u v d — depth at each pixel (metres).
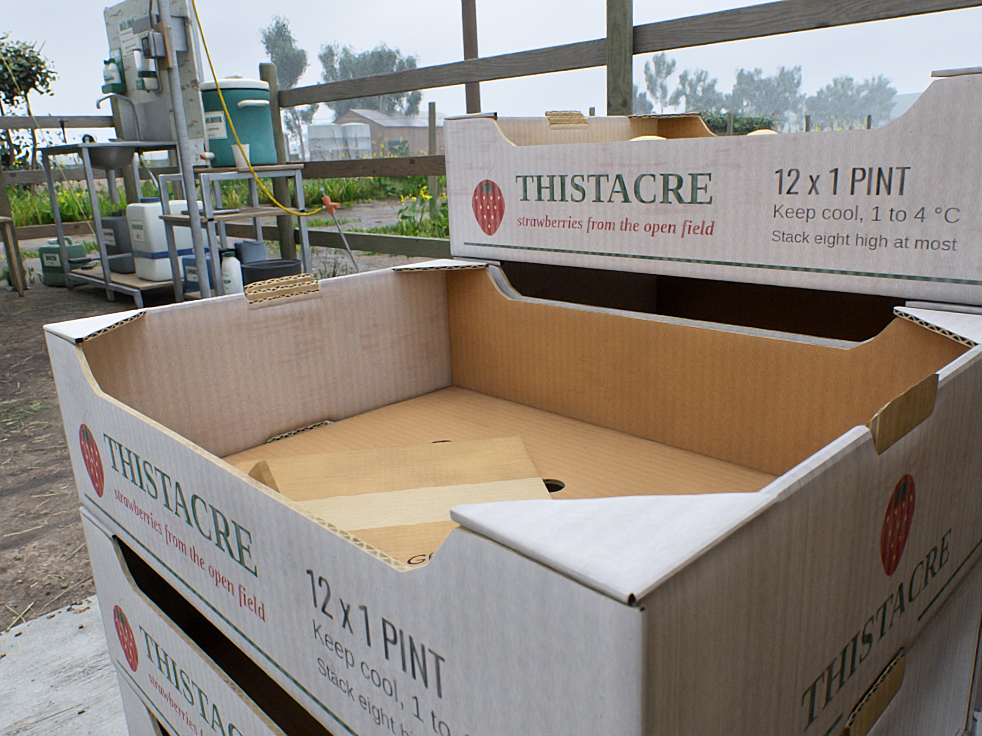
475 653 0.214
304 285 0.607
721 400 0.523
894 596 0.302
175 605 0.572
